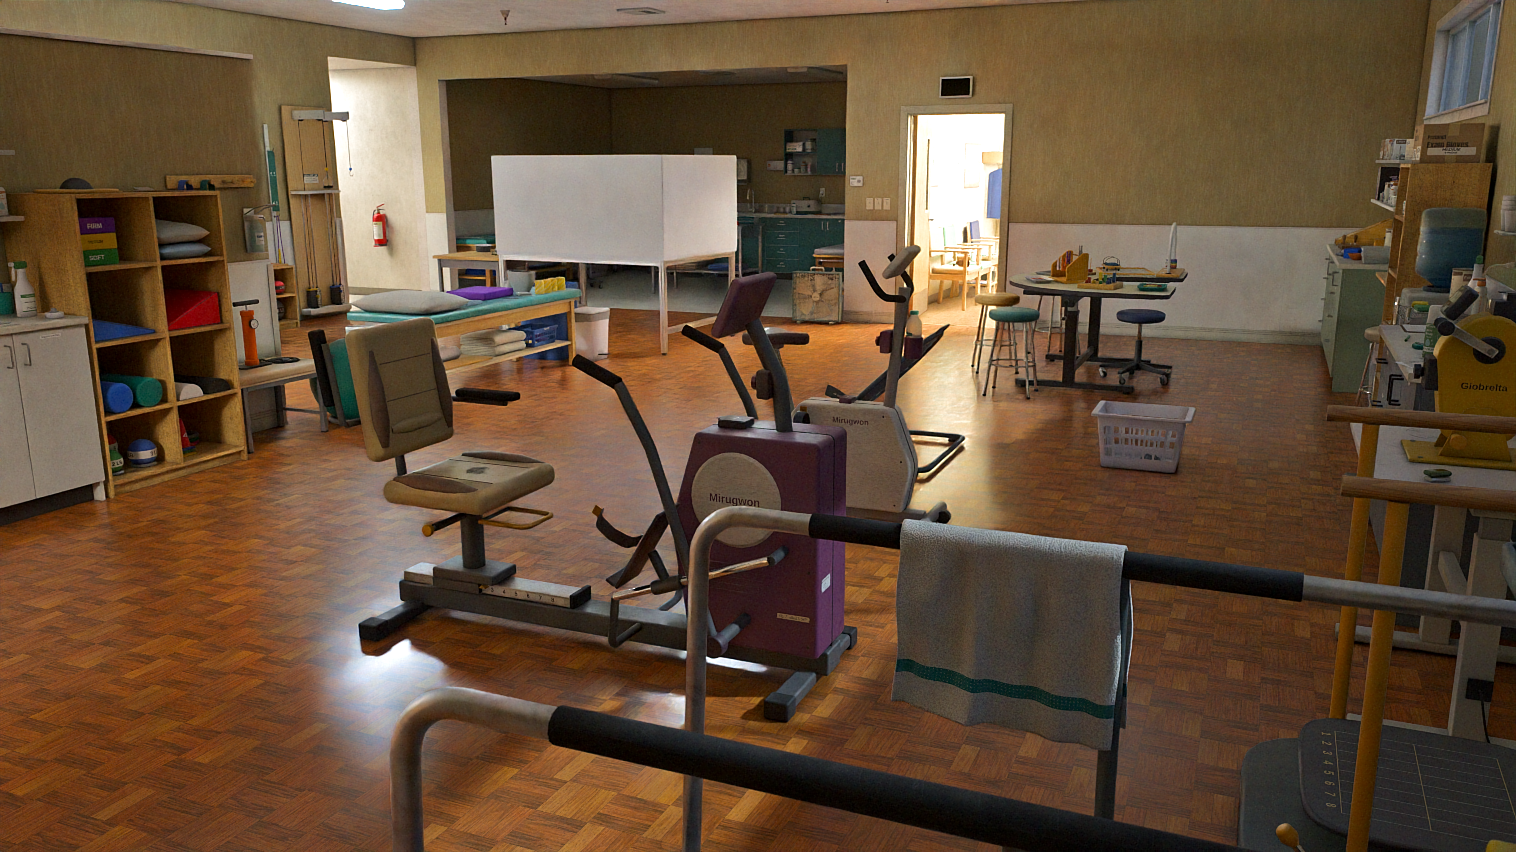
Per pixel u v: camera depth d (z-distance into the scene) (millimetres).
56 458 5449
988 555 1898
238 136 6875
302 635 4065
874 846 2801
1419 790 2673
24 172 5731
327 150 12369
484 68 13218
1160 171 10617
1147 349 10201
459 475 4030
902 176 11555
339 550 4956
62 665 3835
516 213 10345
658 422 7385
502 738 3331
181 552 4940
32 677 3747
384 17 11677
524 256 10420
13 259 5667
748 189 16625
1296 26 9960
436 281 14088
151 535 5168
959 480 6017
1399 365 4231
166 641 4021
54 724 3433
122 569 4737
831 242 15975
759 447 3475
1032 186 11091
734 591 3611
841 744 3290
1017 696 1935
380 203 14189
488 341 8674
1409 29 9647
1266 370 9156
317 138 12228
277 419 7268
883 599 4380
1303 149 10127
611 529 3453
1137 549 4940
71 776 3142
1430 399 3945
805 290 11881
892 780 1160
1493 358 3303
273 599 4402
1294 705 3525
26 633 4098
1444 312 3351
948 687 1974
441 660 3855
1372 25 9743
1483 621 1644
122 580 4612
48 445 5408
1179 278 8822
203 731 3383
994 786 3068
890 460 5090
